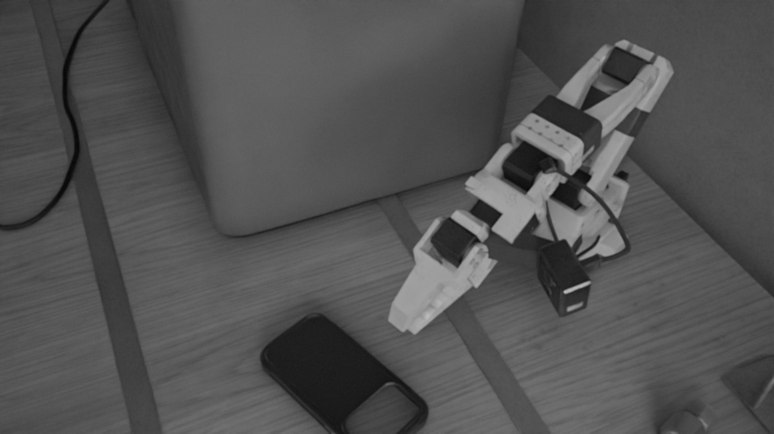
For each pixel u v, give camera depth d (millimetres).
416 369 701
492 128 849
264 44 652
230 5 615
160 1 681
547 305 759
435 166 852
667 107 915
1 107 959
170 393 676
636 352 722
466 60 763
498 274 786
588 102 677
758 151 807
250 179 750
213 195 765
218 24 622
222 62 647
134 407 664
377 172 819
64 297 749
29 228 813
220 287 763
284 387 675
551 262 551
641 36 924
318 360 687
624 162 919
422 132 806
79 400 669
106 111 960
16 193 850
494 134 859
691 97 875
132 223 823
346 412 650
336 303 753
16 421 653
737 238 866
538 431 658
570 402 681
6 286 757
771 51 758
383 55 714
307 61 683
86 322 728
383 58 717
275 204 788
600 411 676
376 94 743
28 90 986
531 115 611
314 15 654
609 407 679
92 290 756
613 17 963
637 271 795
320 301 754
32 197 847
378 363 686
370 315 744
